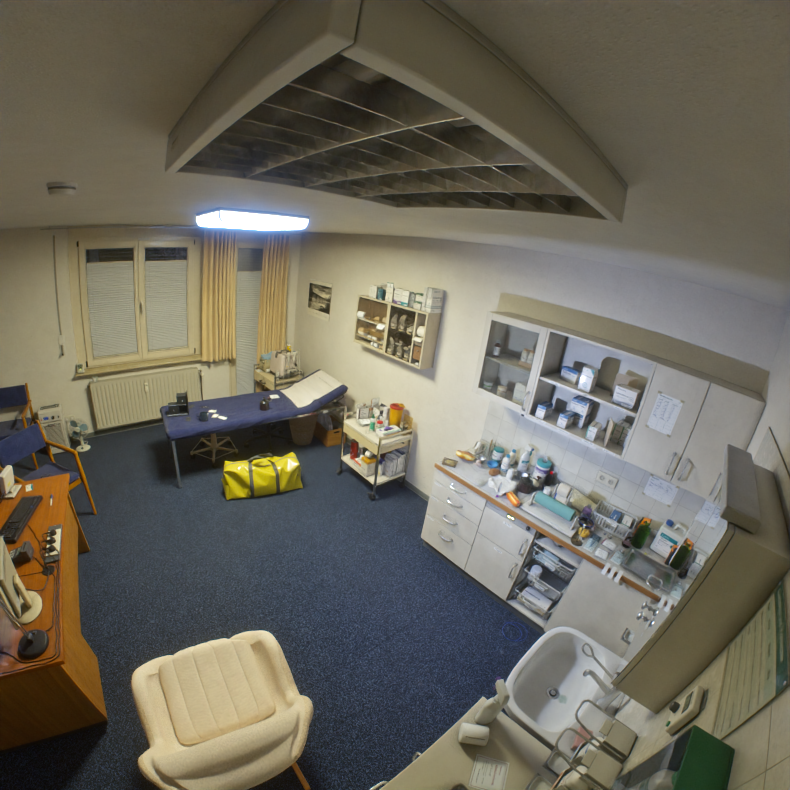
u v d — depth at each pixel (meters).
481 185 0.610
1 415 2.940
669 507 2.051
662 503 2.086
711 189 0.432
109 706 1.362
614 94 0.282
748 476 0.756
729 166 0.334
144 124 0.483
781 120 0.197
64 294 3.115
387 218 2.008
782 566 0.504
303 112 0.326
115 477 3.249
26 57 0.204
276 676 1.528
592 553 1.976
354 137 0.409
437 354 3.409
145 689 1.216
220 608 2.221
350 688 1.859
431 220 1.824
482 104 0.269
